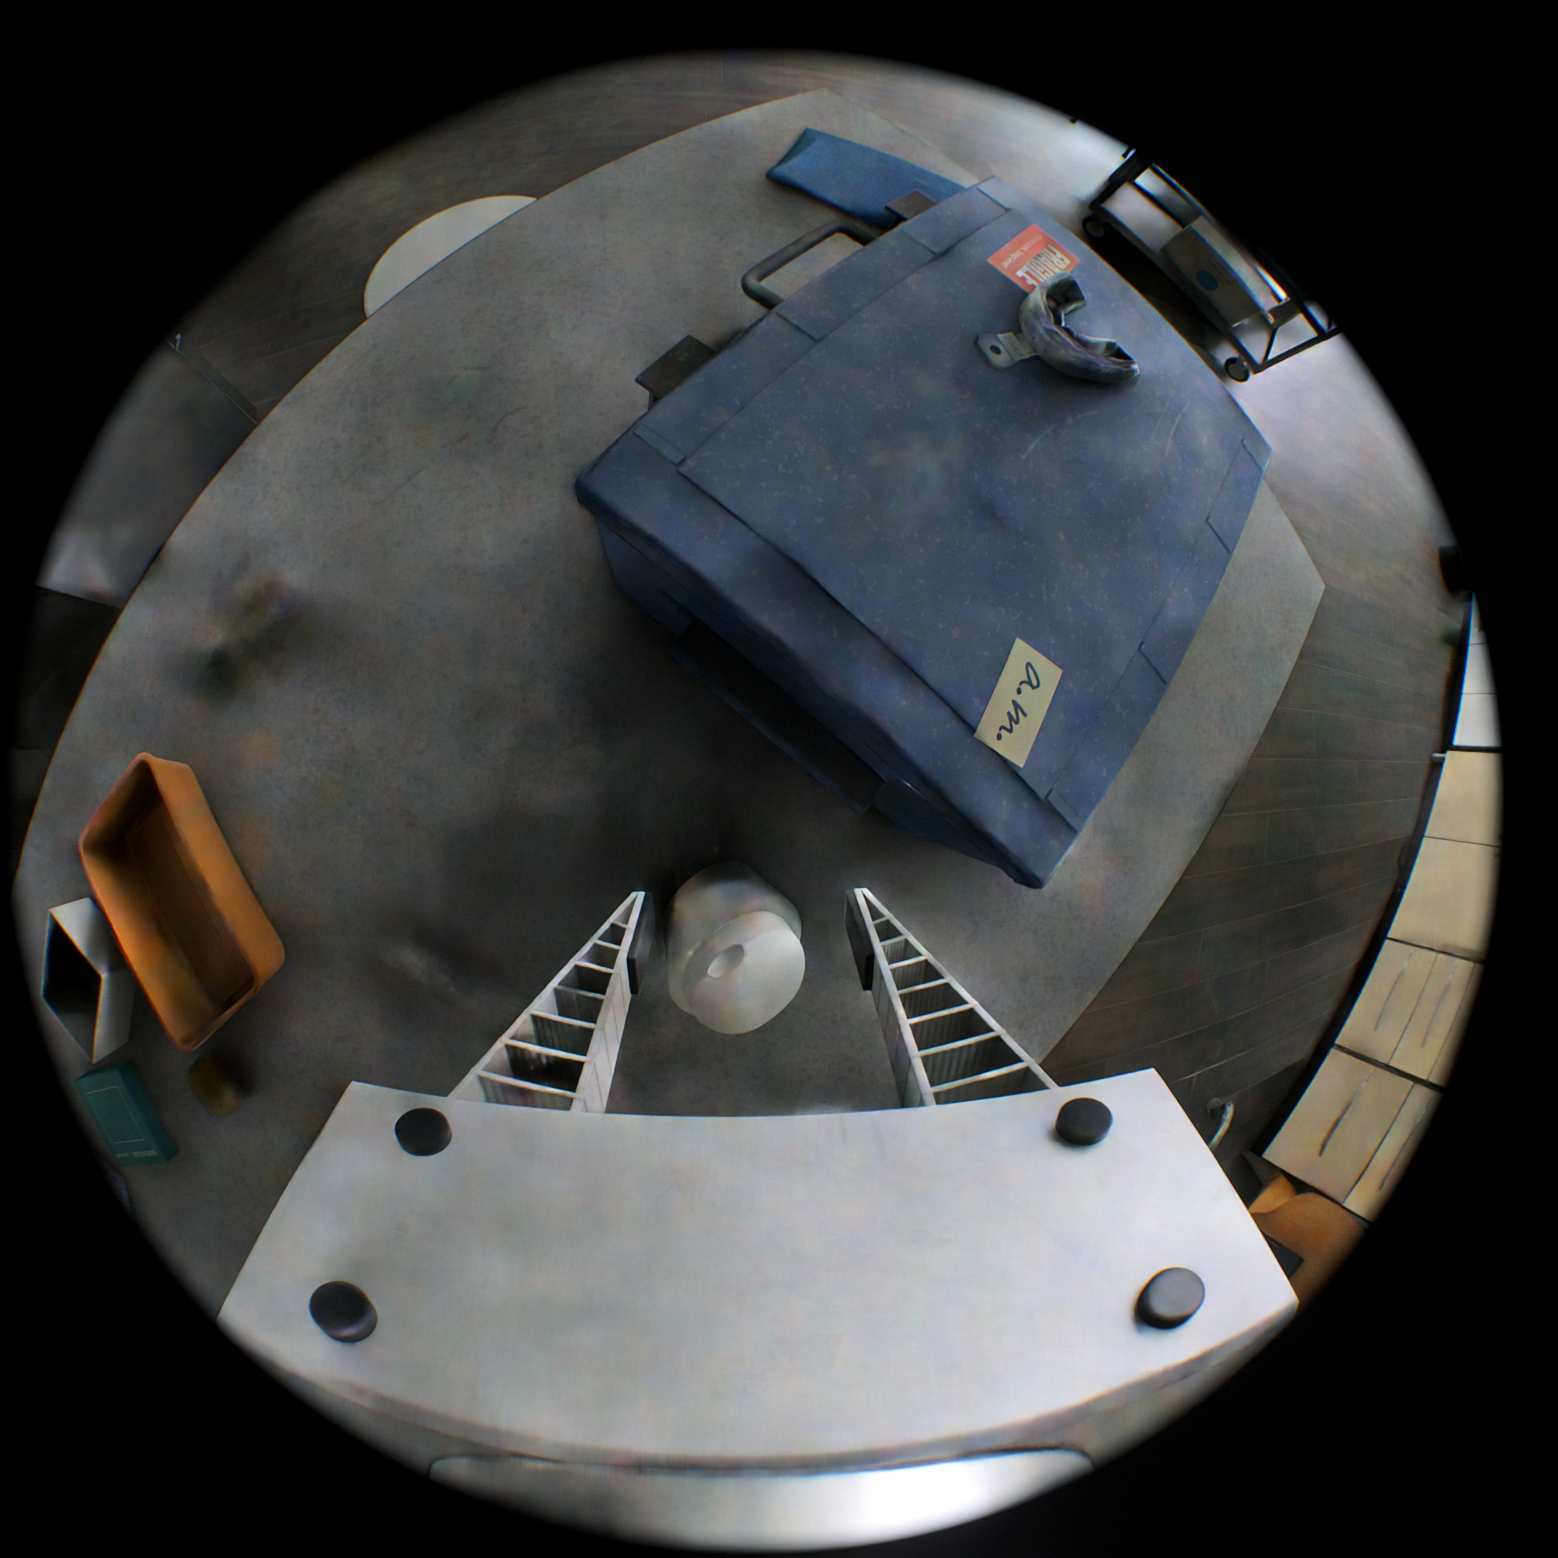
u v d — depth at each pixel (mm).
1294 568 514
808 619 270
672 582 294
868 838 450
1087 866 480
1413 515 1738
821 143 401
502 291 382
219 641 367
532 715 411
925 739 281
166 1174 367
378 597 389
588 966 137
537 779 414
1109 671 293
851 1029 457
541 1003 124
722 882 368
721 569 264
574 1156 57
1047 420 282
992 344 271
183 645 361
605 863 424
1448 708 1819
